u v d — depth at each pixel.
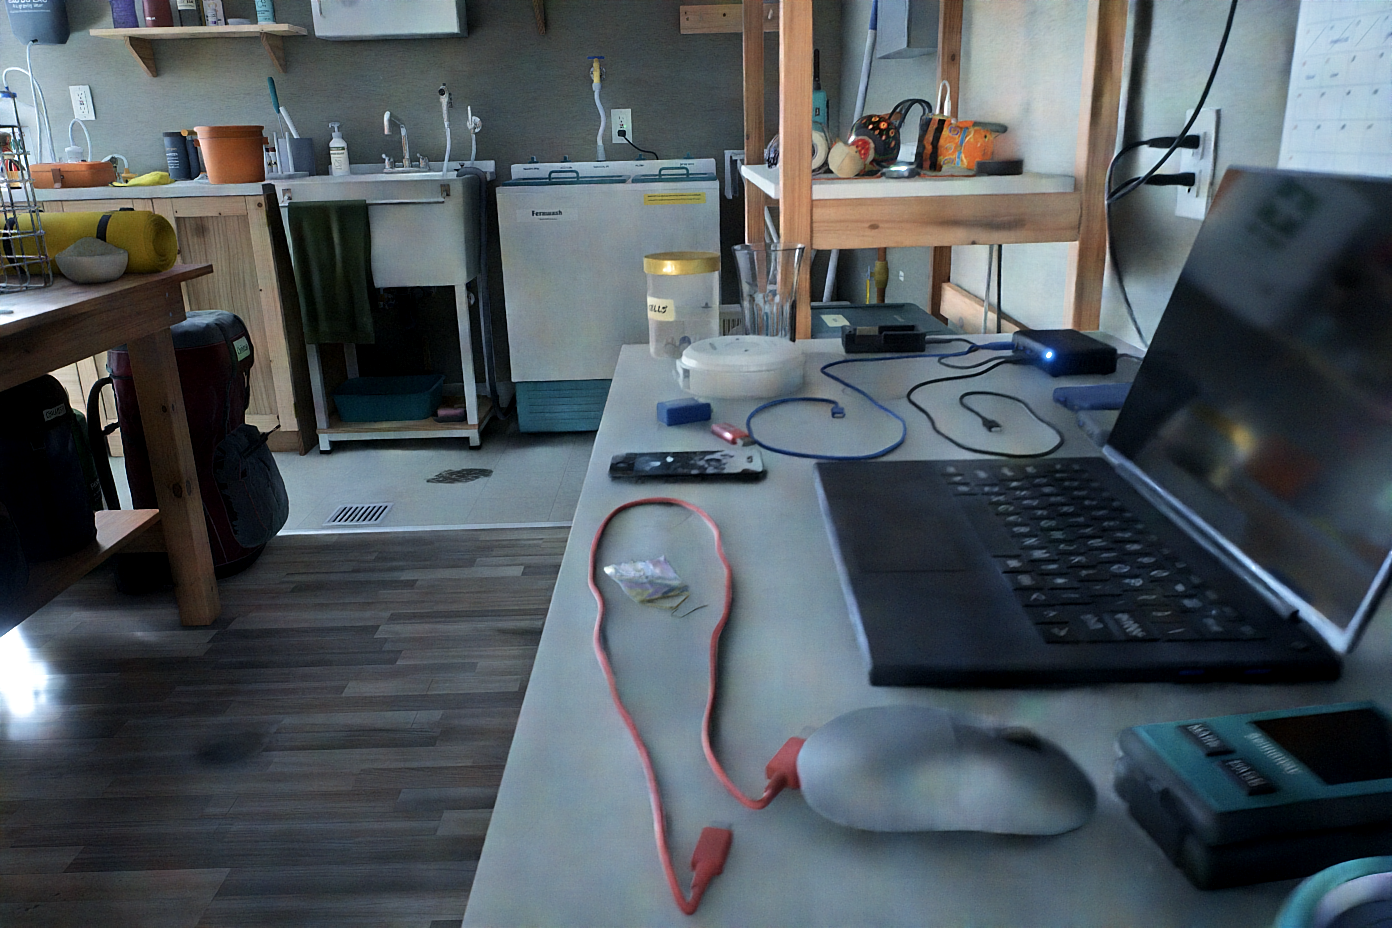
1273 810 0.355
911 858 0.382
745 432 0.890
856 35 3.329
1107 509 0.676
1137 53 1.291
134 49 3.520
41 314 1.610
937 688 0.497
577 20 3.632
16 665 2.126
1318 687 0.488
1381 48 0.832
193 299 3.312
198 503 2.238
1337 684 0.490
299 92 3.693
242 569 2.540
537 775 0.438
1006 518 0.666
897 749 0.384
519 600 2.357
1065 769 0.389
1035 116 1.669
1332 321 0.558
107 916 1.426
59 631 2.270
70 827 1.615
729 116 3.735
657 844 0.394
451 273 3.304
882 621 0.535
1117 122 1.312
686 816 0.409
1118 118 1.353
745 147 2.085
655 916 0.358
